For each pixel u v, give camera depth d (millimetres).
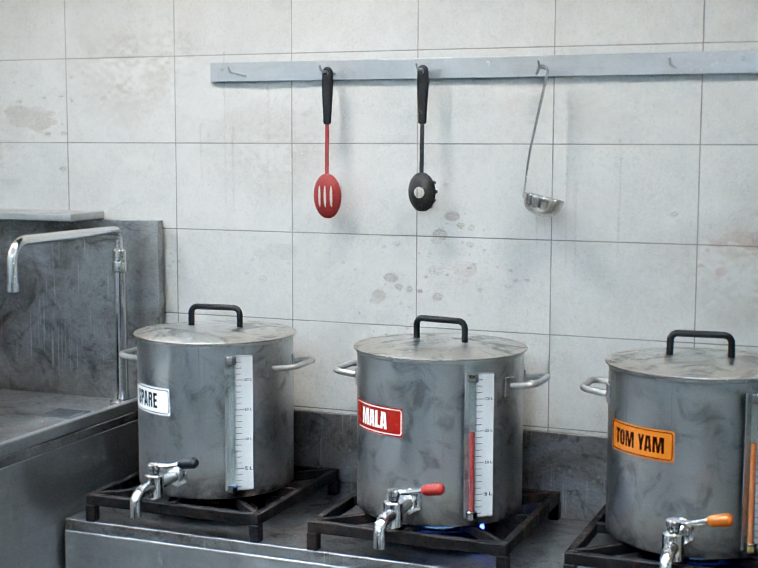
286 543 2598
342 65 2896
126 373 3093
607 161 2710
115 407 2945
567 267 2764
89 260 3158
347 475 2957
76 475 2816
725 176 2624
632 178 2694
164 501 2898
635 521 2365
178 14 3050
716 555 2304
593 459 2739
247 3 2980
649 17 2648
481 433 2474
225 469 2668
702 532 2302
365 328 2953
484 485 2487
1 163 3280
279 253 3015
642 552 2468
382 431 2522
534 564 2472
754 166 2601
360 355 2577
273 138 2991
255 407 2694
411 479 2496
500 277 2822
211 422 2667
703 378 2266
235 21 2996
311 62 2923
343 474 2961
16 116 3248
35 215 3065
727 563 2392
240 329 2764
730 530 2300
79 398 3174
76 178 3201
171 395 2678
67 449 2781
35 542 2692
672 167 2662
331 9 2905
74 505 2814
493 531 2680
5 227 3240
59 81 3191
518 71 2749
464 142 2821
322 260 2976
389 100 2876
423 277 2888
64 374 3219
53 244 3192
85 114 3173
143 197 3135
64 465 2774
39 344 3238
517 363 2546
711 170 2633
